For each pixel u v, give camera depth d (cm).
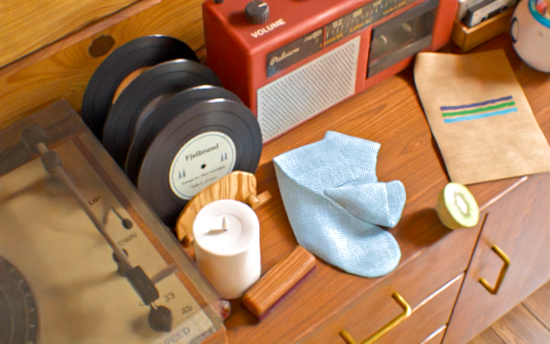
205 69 107.8
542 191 127.9
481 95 123.3
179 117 98.9
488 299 151.0
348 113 121.6
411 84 124.9
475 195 113.5
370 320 117.5
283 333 101.8
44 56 109.7
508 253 139.1
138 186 100.3
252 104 108.9
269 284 102.2
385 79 125.4
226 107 102.4
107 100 107.5
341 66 114.8
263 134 114.7
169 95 106.3
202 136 102.4
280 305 104.0
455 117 121.0
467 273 132.1
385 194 108.4
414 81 125.2
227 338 101.4
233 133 105.2
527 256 148.1
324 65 112.2
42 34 106.9
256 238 98.2
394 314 122.5
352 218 109.0
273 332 101.9
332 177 114.2
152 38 107.1
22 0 101.5
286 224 110.7
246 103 109.4
